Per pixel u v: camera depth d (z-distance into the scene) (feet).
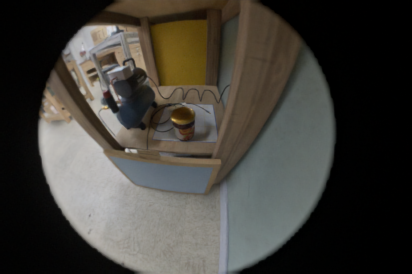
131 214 1.441
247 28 0.244
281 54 0.274
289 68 0.305
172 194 1.739
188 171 1.118
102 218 1.296
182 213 1.493
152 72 2.299
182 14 1.484
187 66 2.277
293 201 0.311
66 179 1.739
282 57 0.282
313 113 0.265
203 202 1.610
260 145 0.730
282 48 0.254
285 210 0.341
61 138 2.953
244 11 0.219
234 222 0.935
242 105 0.515
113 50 5.719
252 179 0.787
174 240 1.167
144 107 1.393
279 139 0.509
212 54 1.871
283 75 0.339
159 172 1.225
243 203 0.855
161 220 1.405
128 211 1.474
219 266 0.782
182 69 2.347
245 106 0.517
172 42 1.842
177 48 1.948
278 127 0.522
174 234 1.240
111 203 1.540
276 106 0.534
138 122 1.314
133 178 1.566
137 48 5.777
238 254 0.594
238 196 1.010
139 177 1.473
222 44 1.722
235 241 0.756
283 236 0.274
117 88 1.096
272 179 0.525
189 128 1.109
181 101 1.965
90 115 0.763
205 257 0.944
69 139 2.872
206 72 2.215
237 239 0.734
